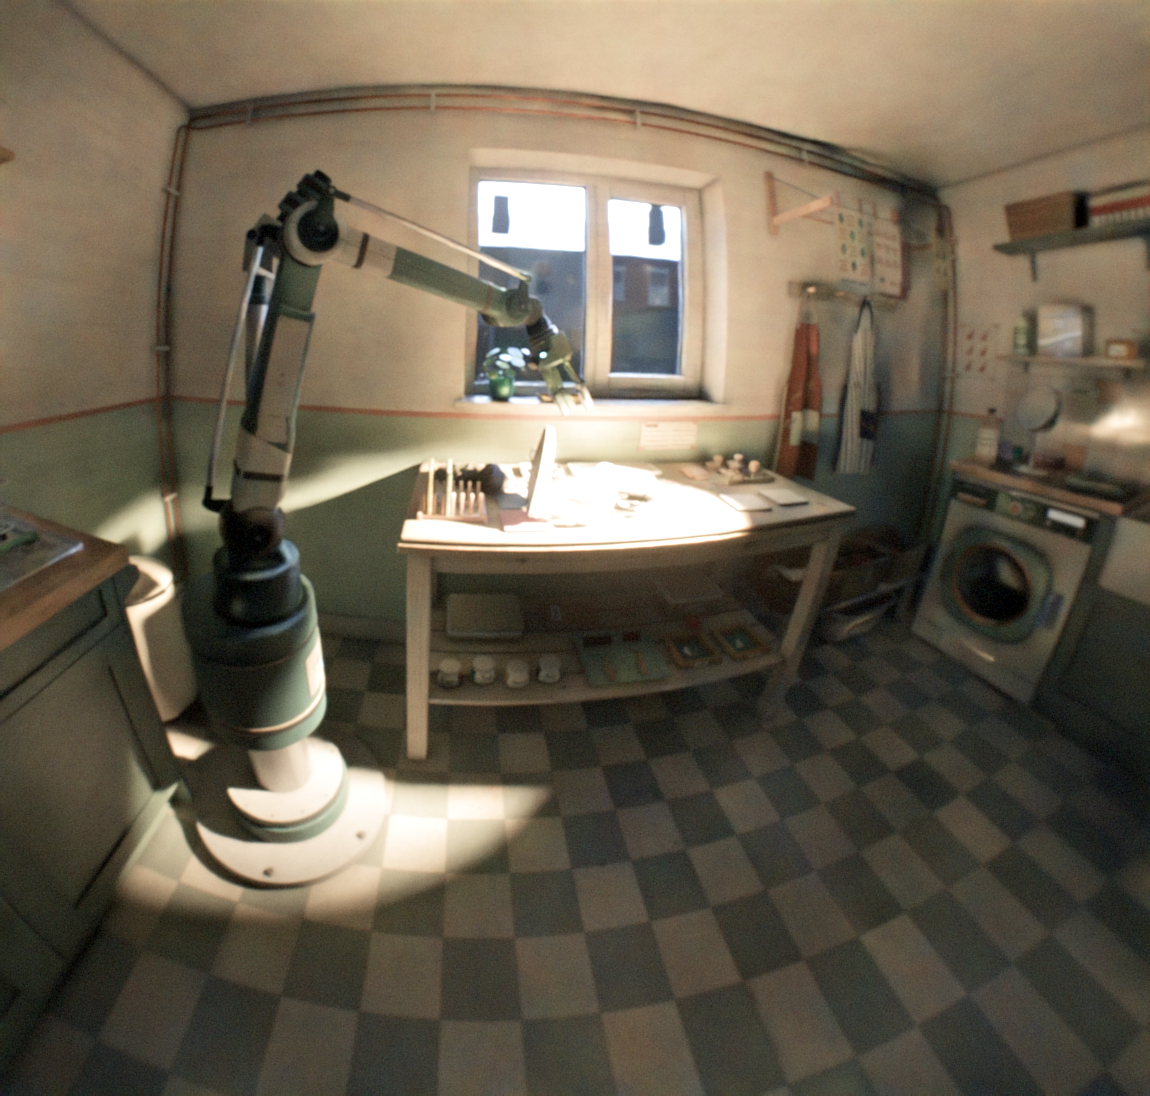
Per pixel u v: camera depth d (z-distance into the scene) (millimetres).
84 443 1086
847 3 618
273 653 625
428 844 661
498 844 658
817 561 899
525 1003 271
